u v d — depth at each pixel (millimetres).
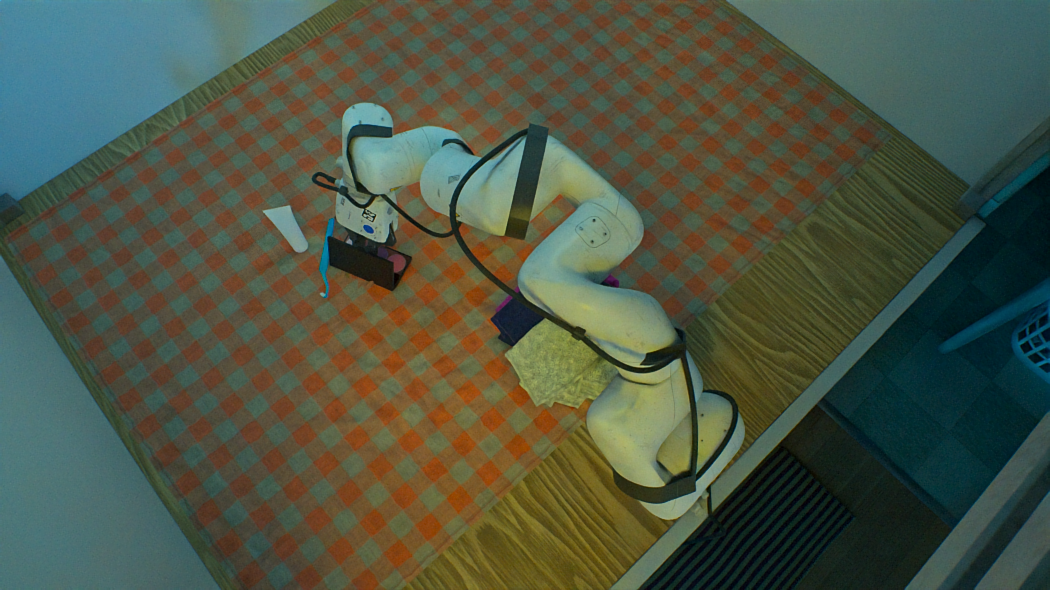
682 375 803
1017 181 2018
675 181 1360
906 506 1872
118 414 1174
